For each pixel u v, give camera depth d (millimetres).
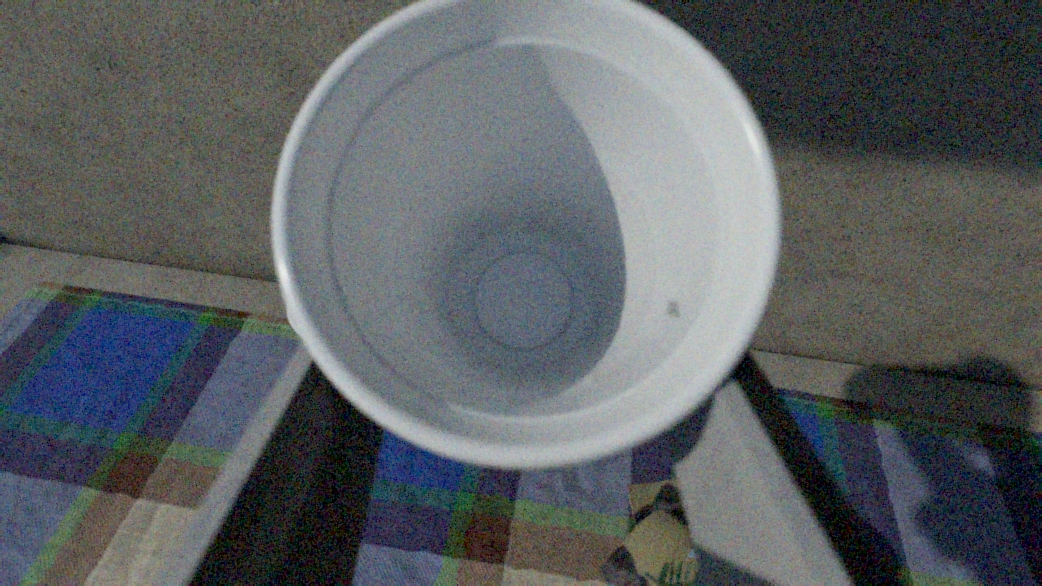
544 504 351
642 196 109
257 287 464
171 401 395
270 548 52
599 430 70
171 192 413
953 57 248
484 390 100
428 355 103
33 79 351
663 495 349
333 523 68
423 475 362
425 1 80
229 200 409
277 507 56
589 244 149
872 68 258
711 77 78
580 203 134
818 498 55
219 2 288
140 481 359
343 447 72
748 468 61
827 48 254
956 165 288
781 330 415
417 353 97
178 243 462
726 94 77
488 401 88
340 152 83
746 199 78
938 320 378
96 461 367
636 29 81
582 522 344
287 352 422
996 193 296
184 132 364
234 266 474
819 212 326
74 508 348
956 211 309
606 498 353
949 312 371
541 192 138
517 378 135
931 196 305
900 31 244
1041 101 256
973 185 295
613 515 347
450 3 80
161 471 363
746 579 62
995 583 323
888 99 268
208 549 51
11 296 457
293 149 75
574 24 84
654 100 88
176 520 343
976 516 348
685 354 76
